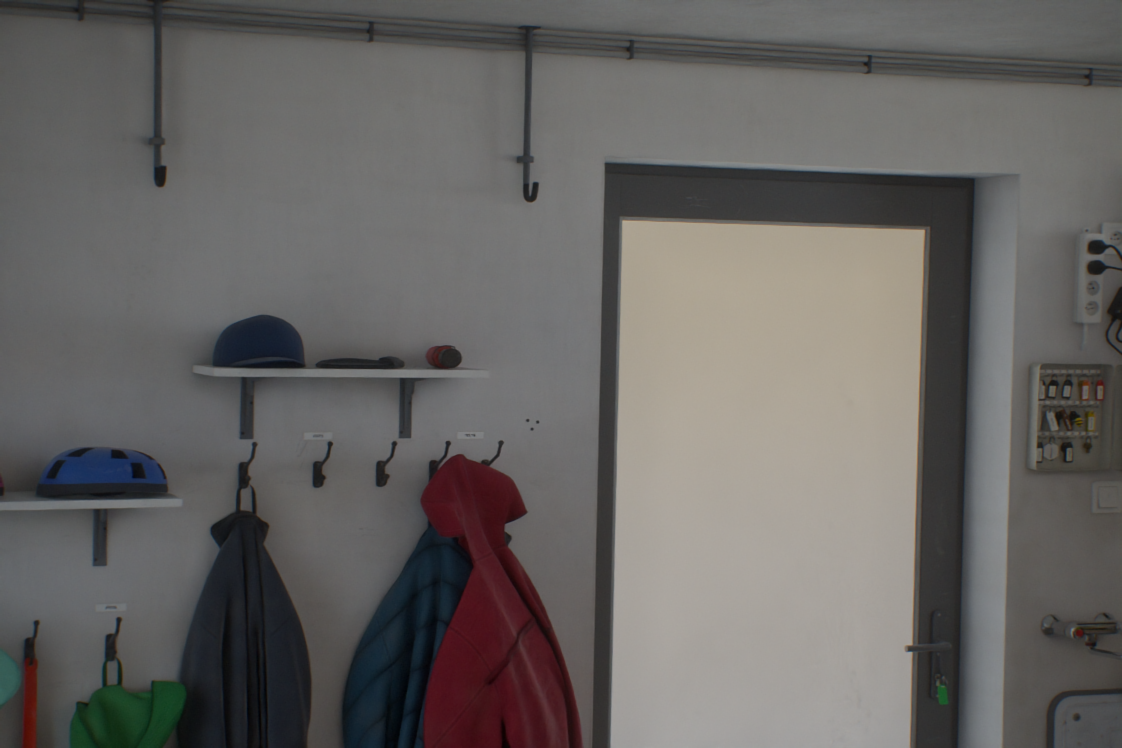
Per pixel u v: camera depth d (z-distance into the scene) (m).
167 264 4.359
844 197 5.128
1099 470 5.208
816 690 5.194
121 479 4.131
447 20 4.504
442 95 4.551
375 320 4.524
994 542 5.179
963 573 5.310
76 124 4.279
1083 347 5.157
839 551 5.196
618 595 4.990
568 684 4.599
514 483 4.545
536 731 4.469
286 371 4.234
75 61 4.272
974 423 5.263
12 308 4.254
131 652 4.377
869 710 5.250
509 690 4.426
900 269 5.213
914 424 5.252
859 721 5.242
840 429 5.178
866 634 5.236
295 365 4.284
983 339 5.225
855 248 5.165
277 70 4.419
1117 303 5.162
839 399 5.173
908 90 4.959
